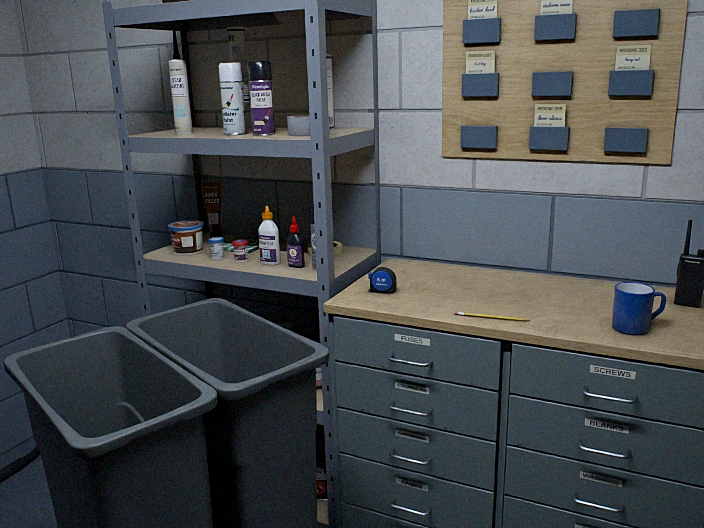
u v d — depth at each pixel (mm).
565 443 1401
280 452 1349
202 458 1222
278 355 1525
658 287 1625
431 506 1612
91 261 2601
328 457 1850
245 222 2193
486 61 1667
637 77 1519
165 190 2315
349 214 2002
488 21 1636
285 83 1974
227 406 1259
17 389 2583
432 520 1623
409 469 1611
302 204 2069
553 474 1434
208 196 2126
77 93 2379
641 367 1281
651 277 1652
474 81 1695
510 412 1440
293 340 1456
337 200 2007
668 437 1295
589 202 1670
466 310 1511
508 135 1708
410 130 1836
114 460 1089
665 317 1430
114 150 2374
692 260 1457
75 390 1495
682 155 1542
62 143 2488
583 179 1661
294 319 2214
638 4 1488
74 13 2278
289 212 2100
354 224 2003
